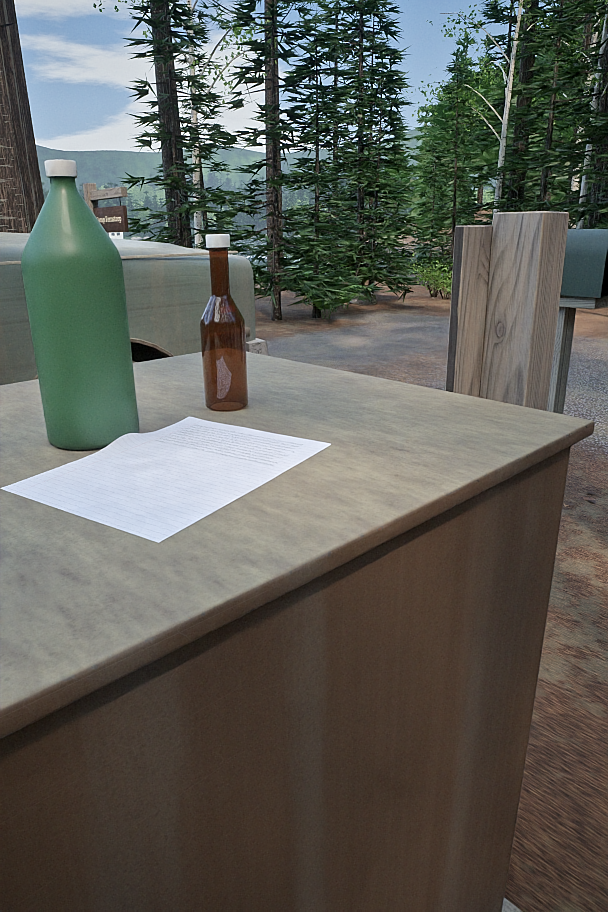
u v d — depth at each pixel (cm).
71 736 37.7
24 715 33.0
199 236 1297.1
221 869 51.0
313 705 54.4
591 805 142.3
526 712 92.7
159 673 41.4
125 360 70.7
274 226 911.0
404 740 67.8
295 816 56.7
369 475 62.2
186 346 283.7
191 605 40.9
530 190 1625.3
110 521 53.0
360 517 53.1
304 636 51.2
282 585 44.8
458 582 67.6
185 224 1097.7
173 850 46.5
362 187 1123.9
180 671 42.7
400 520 53.3
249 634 46.6
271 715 50.7
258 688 48.8
